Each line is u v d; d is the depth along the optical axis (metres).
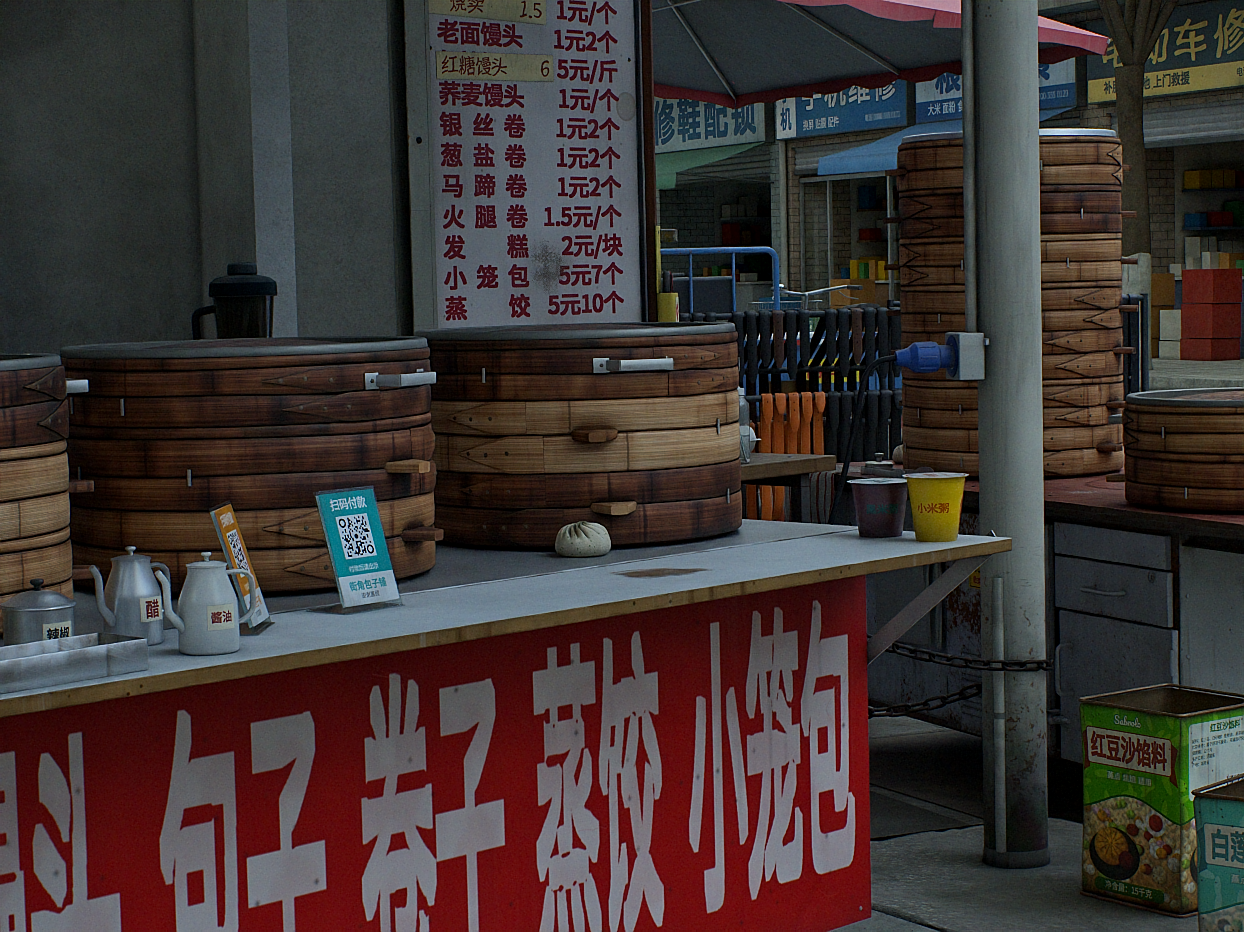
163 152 7.703
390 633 3.099
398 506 3.558
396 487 3.554
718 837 3.949
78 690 2.753
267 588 3.449
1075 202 5.922
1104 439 6.017
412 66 5.250
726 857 3.964
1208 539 5.086
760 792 4.018
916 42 10.523
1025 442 4.682
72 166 7.593
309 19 5.439
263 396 3.432
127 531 3.473
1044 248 5.908
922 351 4.670
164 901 3.196
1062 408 5.944
